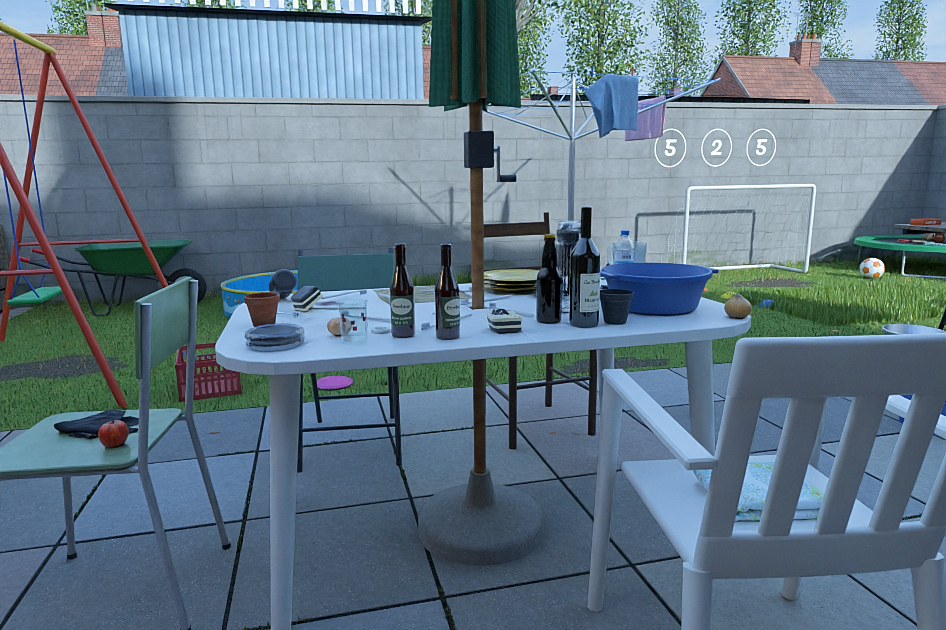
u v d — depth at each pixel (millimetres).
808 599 1642
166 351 1580
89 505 2183
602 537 1546
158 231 5875
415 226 6430
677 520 1246
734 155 7119
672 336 1539
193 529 2025
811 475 1421
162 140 5732
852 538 1065
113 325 4940
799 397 944
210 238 5994
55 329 4841
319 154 6074
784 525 1049
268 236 6114
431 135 6286
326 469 2428
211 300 5869
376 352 1392
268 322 1646
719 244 7301
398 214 6366
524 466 2424
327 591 1708
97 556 1887
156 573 1800
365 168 6200
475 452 1937
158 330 1516
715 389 3252
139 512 2131
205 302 5810
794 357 913
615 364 3705
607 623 1567
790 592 1636
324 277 2634
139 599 1689
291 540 1515
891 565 1103
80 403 3201
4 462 1476
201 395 3230
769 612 1596
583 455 2509
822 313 4758
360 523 2042
